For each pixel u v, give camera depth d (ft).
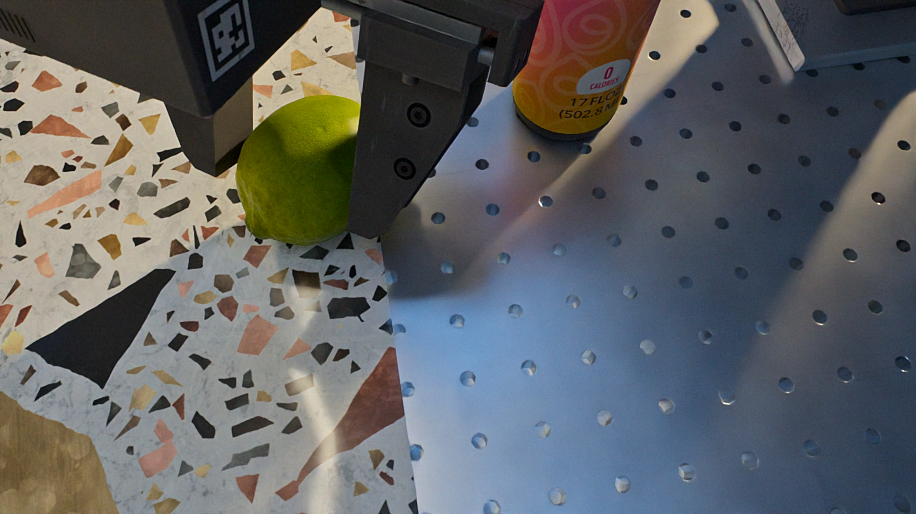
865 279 0.867
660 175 0.939
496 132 0.973
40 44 0.407
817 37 1.008
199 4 0.348
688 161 0.949
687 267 0.876
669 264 0.878
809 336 0.833
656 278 0.869
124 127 0.976
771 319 0.843
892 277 0.868
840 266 0.876
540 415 0.791
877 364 0.817
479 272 0.874
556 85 0.844
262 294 0.859
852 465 0.765
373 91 0.639
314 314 0.846
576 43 0.764
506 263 0.917
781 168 0.943
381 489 0.753
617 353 0.824
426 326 0.841
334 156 0.750
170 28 0.342
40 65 1.029
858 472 0.761
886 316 0.845
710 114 0.986
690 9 1.079
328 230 0.791
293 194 0.743
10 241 0.894
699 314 0.847
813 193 0.925
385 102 0.642
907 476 0.759
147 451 0.772
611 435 0.780
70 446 0.775
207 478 0.759
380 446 0.774
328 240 0.893
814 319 0.871
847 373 0.822
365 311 0.848
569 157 0.953
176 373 0.813
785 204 0.917
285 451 0.772
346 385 0.806
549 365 0.818
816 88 1.006
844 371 0.825
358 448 0.773
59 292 0.861
